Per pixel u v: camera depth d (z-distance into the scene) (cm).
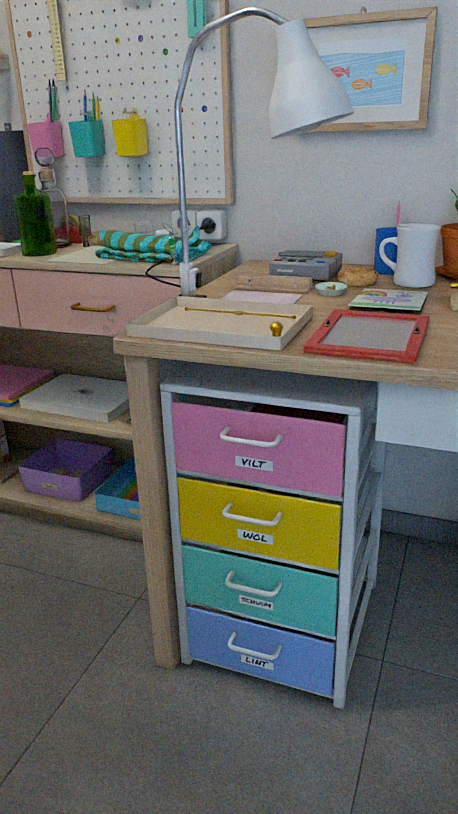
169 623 132.1
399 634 144.9
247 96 150.7
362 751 118.3
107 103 161.5
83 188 173.3
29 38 162.5
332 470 105.8
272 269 142.4
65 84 163.7
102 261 147.9
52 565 171.9
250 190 159.0
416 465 171.2
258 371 116.6
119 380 193.8
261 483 113.2
